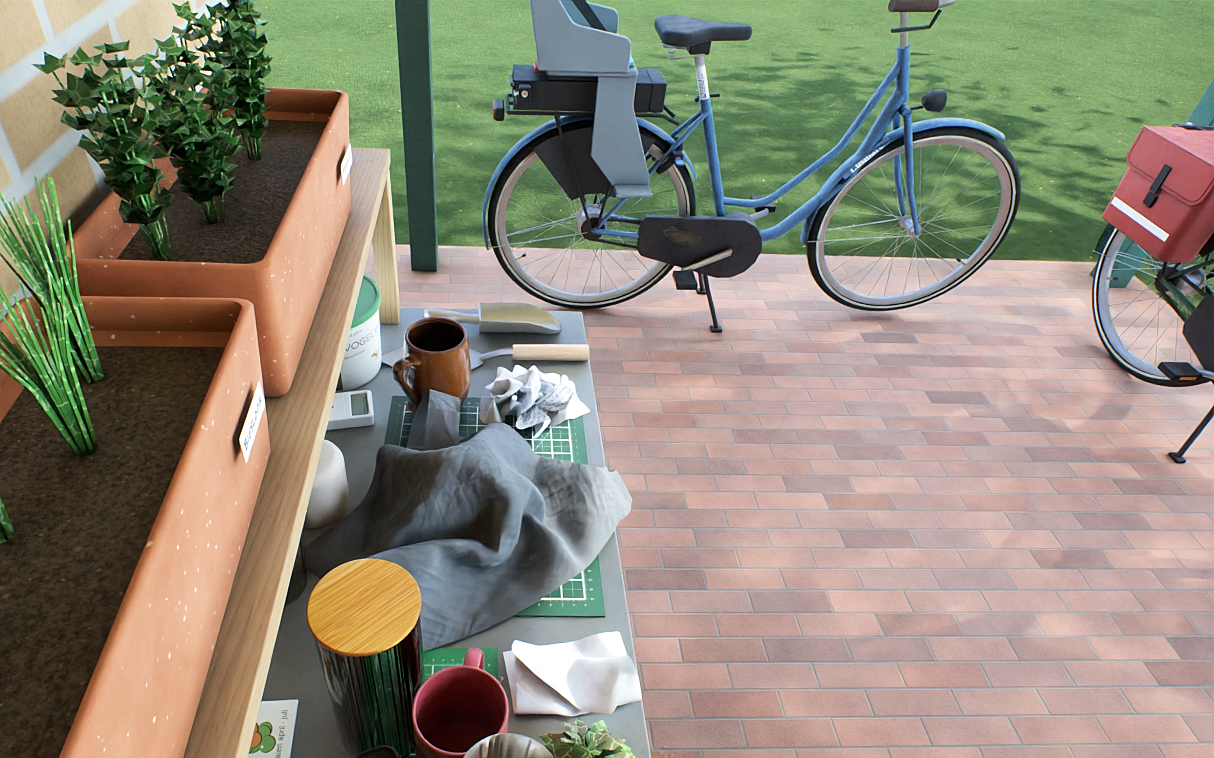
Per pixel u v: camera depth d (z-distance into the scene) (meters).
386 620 0.578
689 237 2.531
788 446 2.281
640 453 2.227
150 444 0.457
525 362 1.151
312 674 0.756
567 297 2.737
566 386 1.051
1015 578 1.951
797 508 2.095
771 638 1.783
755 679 1.702
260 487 0.582
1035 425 2.411
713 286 2.940
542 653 0.764
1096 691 1.722
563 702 0.740
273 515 0.562
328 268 0.799
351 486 0.946
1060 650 1.798
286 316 0.627
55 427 0.464
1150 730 1.658
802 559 1.963
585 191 2.419
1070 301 2.987
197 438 0.423
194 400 0.489
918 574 1.945
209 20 0.664
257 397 0.526
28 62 0.553
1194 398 2.557
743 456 2.239
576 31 2.011
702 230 2.516
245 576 0.521
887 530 2.051
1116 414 2.472
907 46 2.195
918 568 1.960
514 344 1.184
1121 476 2.255
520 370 1.114
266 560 0.532
